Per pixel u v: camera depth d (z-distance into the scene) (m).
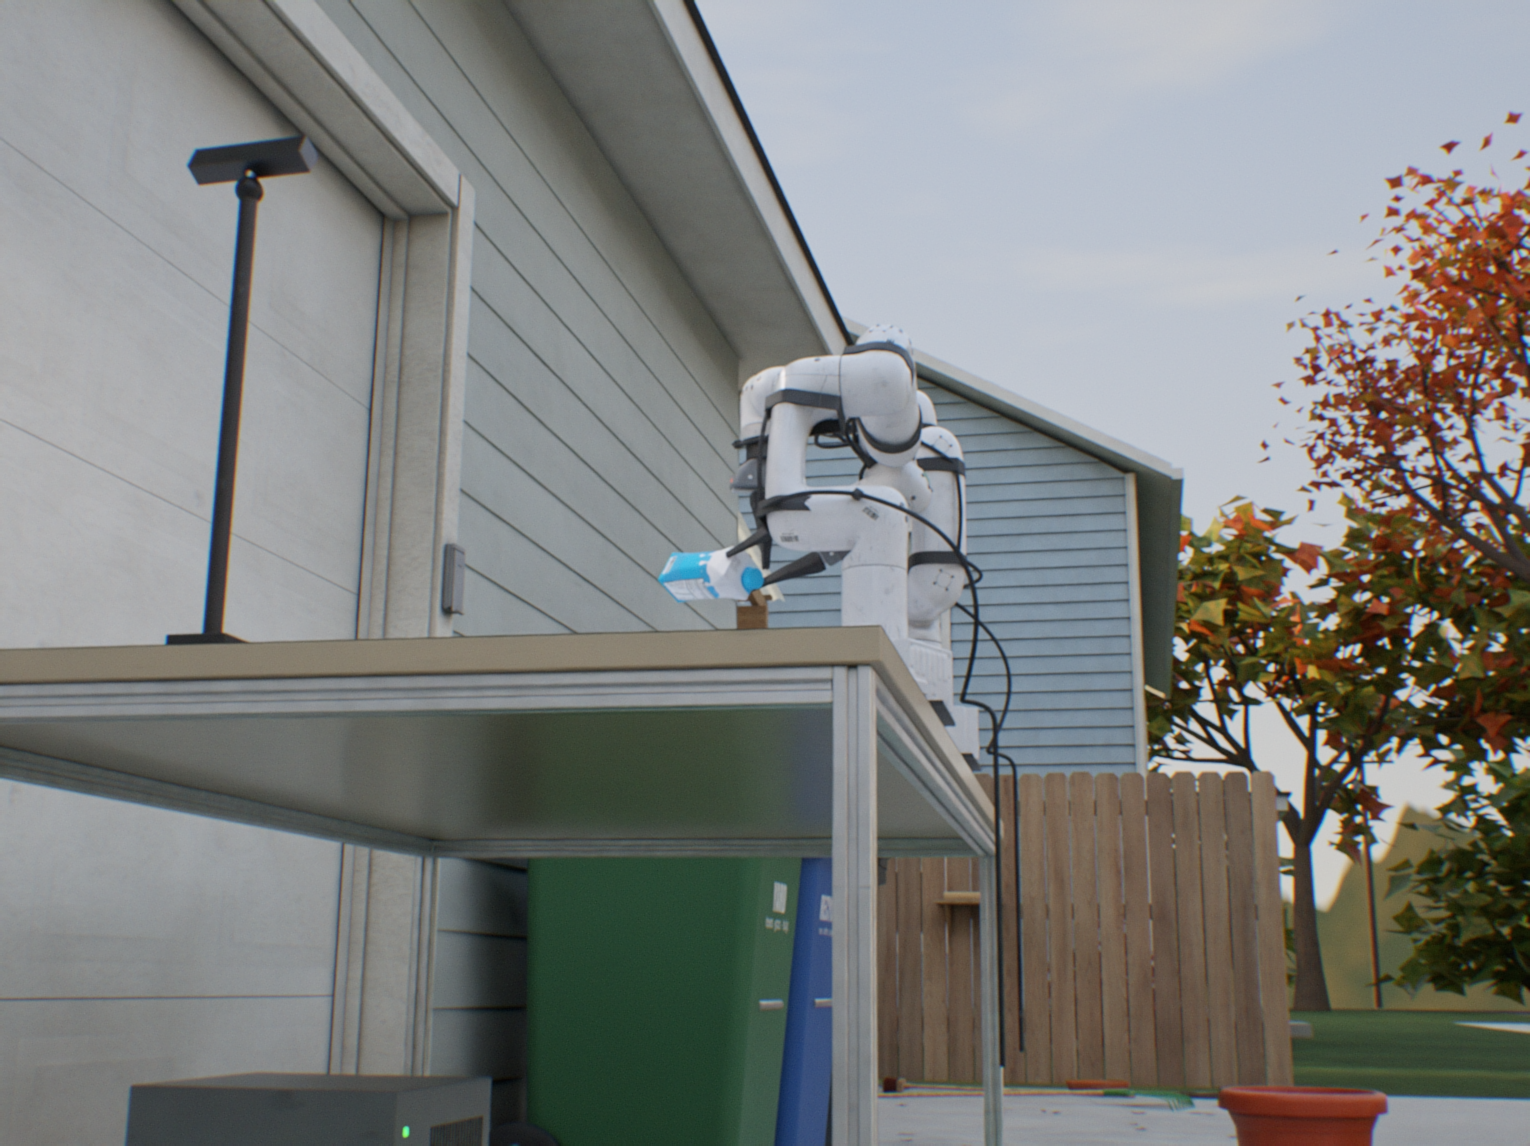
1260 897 9.952
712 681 1.488
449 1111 2.068
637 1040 4.058
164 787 2.413
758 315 6.996
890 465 2.391
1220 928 9.960
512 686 1.522
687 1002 4.048
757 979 4.119
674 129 5.476
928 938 10.301
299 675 1.553
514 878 4.587
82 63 3.094
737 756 2.075
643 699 1.495
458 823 3.016
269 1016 3.613
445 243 4.303
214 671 1.568
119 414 3.160
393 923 3.931
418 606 4.095
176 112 3.391
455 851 3.367
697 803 2.629
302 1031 3.747
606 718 1.786
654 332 6.168
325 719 1.816
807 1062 4.728
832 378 2.231
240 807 2.640
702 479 6.762
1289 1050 9.735
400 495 4.172
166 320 3.328
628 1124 4.027
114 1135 3.053
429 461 4.176
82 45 3.096
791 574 2.503
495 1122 4.380
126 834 3.128
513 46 4.845
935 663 2.080
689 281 6.665
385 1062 3.861
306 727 1.876
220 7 3.417
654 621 6.000
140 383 3.232
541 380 4.954
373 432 4.201
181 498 3.364
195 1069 3.327
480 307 4.511
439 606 4.105
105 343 3.128
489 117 4.631
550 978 4.129
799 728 1.841
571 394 5.221
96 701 1.603
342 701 1.548
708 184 5.852
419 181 4.153
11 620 2.834
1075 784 10.320
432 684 1.535
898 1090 9.258
